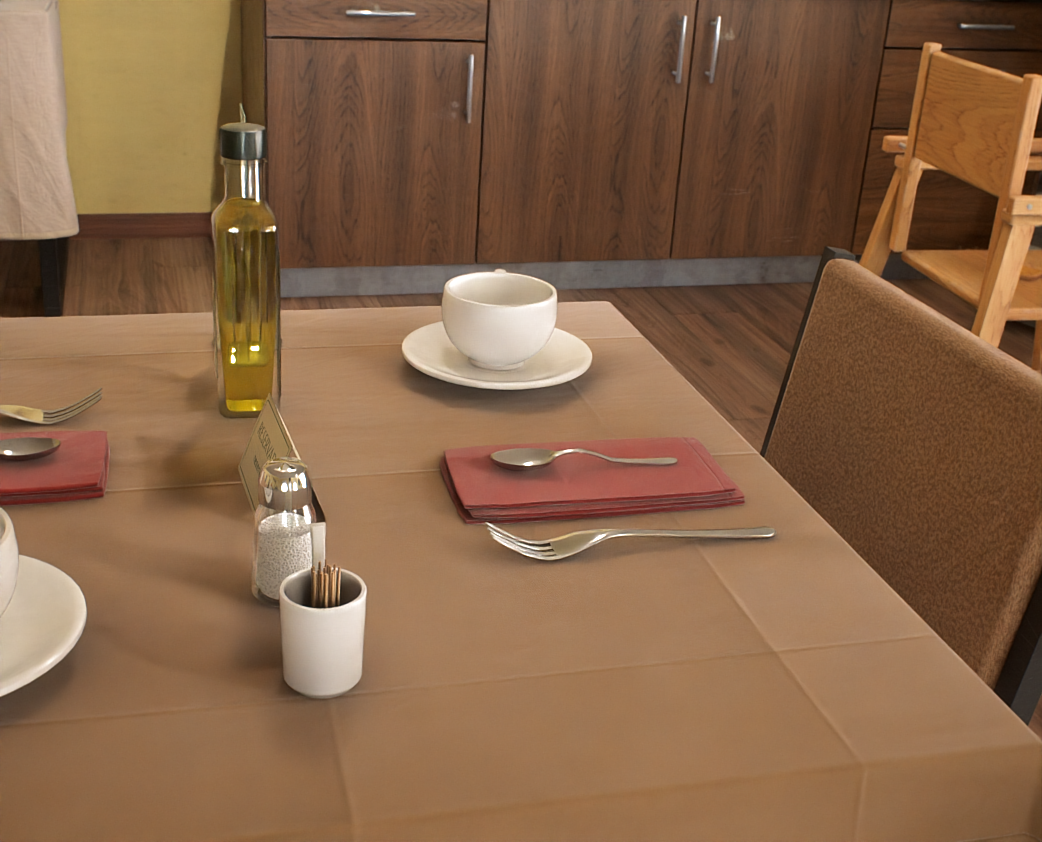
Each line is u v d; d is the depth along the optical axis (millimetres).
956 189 3938
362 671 717
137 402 1043
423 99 3449
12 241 3986
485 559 846
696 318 3663
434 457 979
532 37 3456
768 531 887
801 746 686
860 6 3642
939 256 2273
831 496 1120
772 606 811
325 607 685
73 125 3915
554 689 720
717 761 671
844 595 828
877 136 3807
